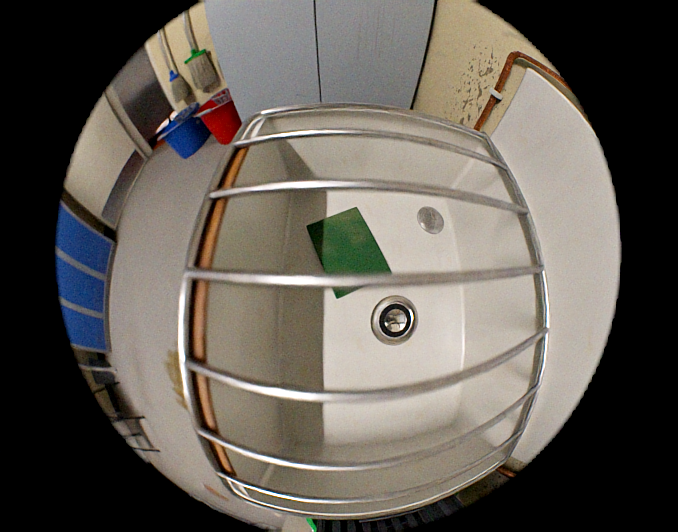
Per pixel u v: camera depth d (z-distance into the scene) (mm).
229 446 61
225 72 331
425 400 235
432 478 67
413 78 409
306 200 369
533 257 134
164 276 540
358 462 66
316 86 482
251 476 67
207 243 130
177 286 529
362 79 450
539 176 116
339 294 298
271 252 270
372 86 476
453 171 289
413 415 224
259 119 198
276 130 226
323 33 259
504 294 188
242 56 289
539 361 84
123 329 415
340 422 226
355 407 238
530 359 102
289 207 359
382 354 272
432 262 324
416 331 283
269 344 239
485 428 60
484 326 222
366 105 181
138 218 660
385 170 314
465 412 187
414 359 266
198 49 263
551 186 97
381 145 258
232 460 64
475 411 163
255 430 133
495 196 206
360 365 266
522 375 104
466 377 84
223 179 154
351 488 83
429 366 259
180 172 751
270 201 259
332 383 255
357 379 257
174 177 742
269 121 206
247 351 172
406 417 224
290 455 159
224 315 140
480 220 252
